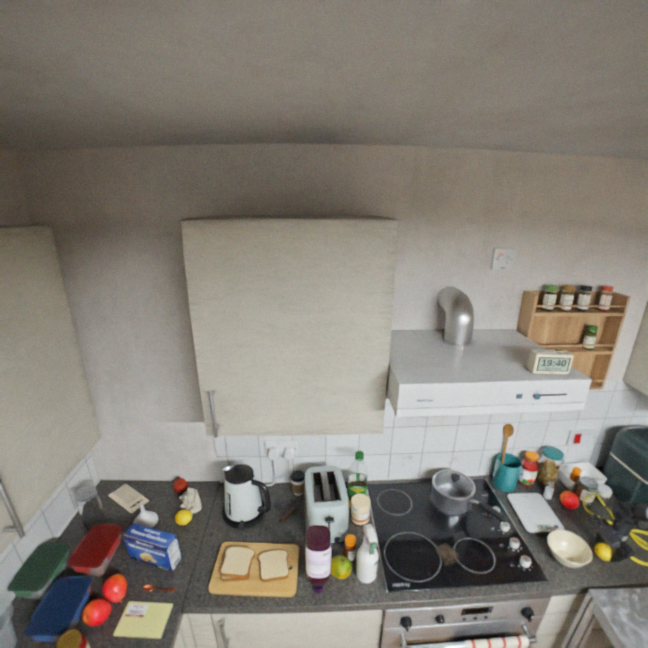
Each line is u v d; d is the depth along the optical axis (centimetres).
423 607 115.6
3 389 76.9
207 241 97.2
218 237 97.0
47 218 123.5
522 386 102.0
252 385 112.8
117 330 139.3
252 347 108.4
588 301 135.6
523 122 80.7
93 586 115.5
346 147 120.0
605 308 136.8
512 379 102.4
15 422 80.1
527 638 116.2
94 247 127.8
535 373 106.1
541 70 49.3
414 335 137.2
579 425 163.3
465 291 139.2
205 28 38.9
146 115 77.1
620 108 65.1
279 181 123.0
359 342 109.2
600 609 106.9
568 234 132.7
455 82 56.3
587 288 134.1
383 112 76.9
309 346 109.0
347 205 126.7
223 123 87.5
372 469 166.5
